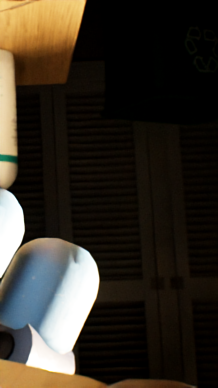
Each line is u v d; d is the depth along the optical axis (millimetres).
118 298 3455
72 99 3605
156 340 3423
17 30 655
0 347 126
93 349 3438
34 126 3594
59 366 127
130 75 2353
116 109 2374
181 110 2623
